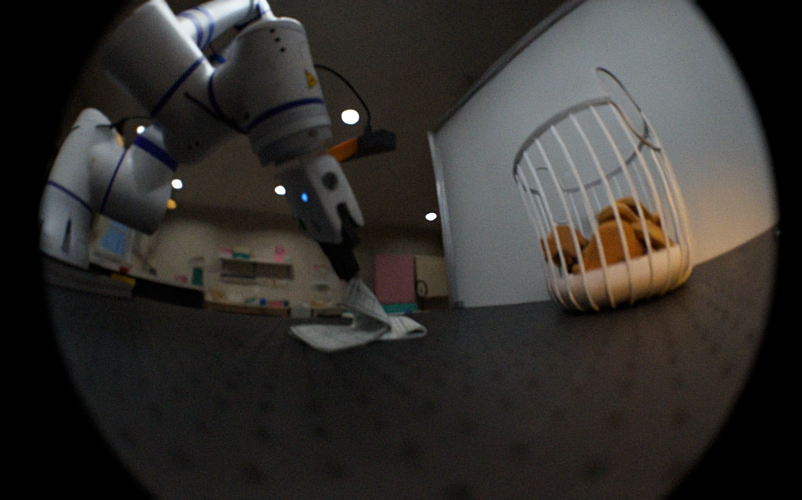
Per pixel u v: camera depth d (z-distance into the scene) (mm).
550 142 525
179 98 99
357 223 248
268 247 3585
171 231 2481
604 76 316
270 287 3396
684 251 97
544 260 285
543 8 691
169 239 2424
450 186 967
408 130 2130
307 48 158
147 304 209
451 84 1552
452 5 831
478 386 93
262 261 3260
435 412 71
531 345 147
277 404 67
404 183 3220
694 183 149
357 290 284
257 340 196
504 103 684
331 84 1449
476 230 801
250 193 2926
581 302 201
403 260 4589
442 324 374
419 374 124
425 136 2236
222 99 134
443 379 112
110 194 106
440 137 1068
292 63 144
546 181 545
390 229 5026
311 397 82
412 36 1096
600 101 158
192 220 2815
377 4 817
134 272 478
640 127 263
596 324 143
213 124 150
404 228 5195
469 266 815
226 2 112
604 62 298
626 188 326
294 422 55
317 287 3836
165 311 214
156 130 192
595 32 276
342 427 58
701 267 112
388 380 115
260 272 3374
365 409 76
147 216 215
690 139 136
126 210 157
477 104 820
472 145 847
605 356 75
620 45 223
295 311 3134
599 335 112
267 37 115
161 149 212
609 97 151
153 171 208
